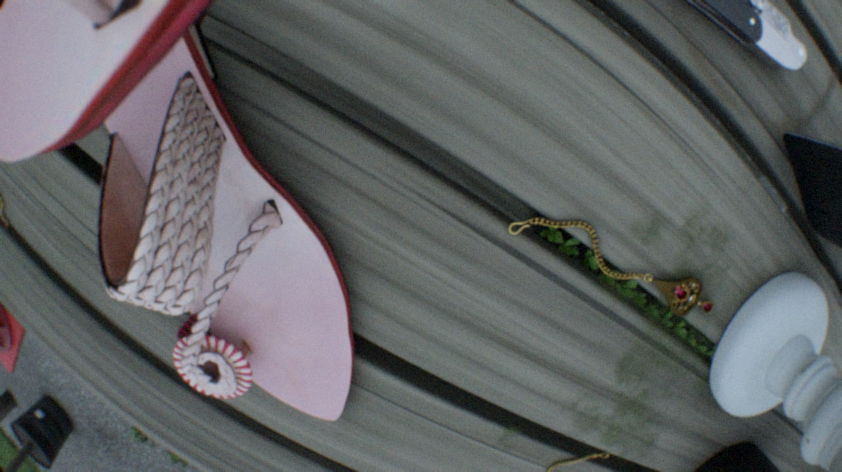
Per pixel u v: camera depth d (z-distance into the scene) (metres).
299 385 0.213
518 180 0.182
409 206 0.188
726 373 0.197
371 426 0.233
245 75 0.169
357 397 0.226
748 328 0.187
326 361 0.207
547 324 0.206
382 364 0.223
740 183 0.177
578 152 0.177
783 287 0.182
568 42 0.161
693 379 0.218
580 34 0.159
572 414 0.227
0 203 0.192
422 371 0.238
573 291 0.199
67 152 0.188
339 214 0.190
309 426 0.236
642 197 0.182
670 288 0.192
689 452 0.243
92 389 0.246
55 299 0.218
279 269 0.186
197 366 0.175
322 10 0.159
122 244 0.137
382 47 0.165
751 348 0.185
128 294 0.115
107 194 0.138
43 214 0.196
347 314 0.197
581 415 0.227
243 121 0.176
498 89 0.169
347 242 0.194
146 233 0.115
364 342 0.231
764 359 0.183
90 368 0.237
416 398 0.224
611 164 0.178
